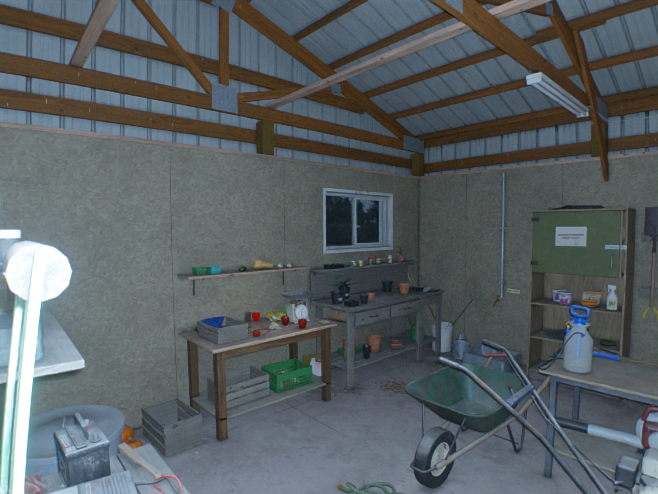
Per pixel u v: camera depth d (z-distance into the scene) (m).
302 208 4.394
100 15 2.200
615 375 2.398
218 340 3.123
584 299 3.993
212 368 3.733
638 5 2.836
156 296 3.360
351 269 4.908
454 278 5.454
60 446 1.210
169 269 3.429
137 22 3.329
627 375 2.389
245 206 3.913
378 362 4.975
